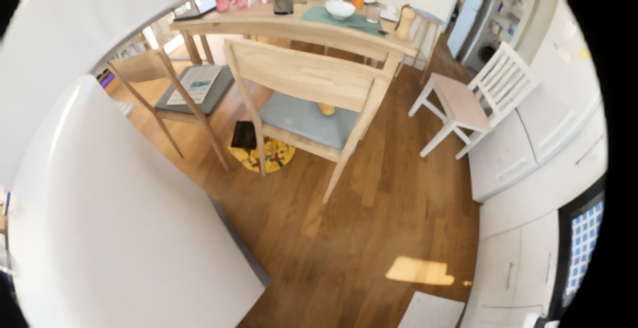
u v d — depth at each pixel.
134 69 0.466
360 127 0.462
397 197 1.049
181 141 1.265
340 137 0.712
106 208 0.160
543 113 0.326
